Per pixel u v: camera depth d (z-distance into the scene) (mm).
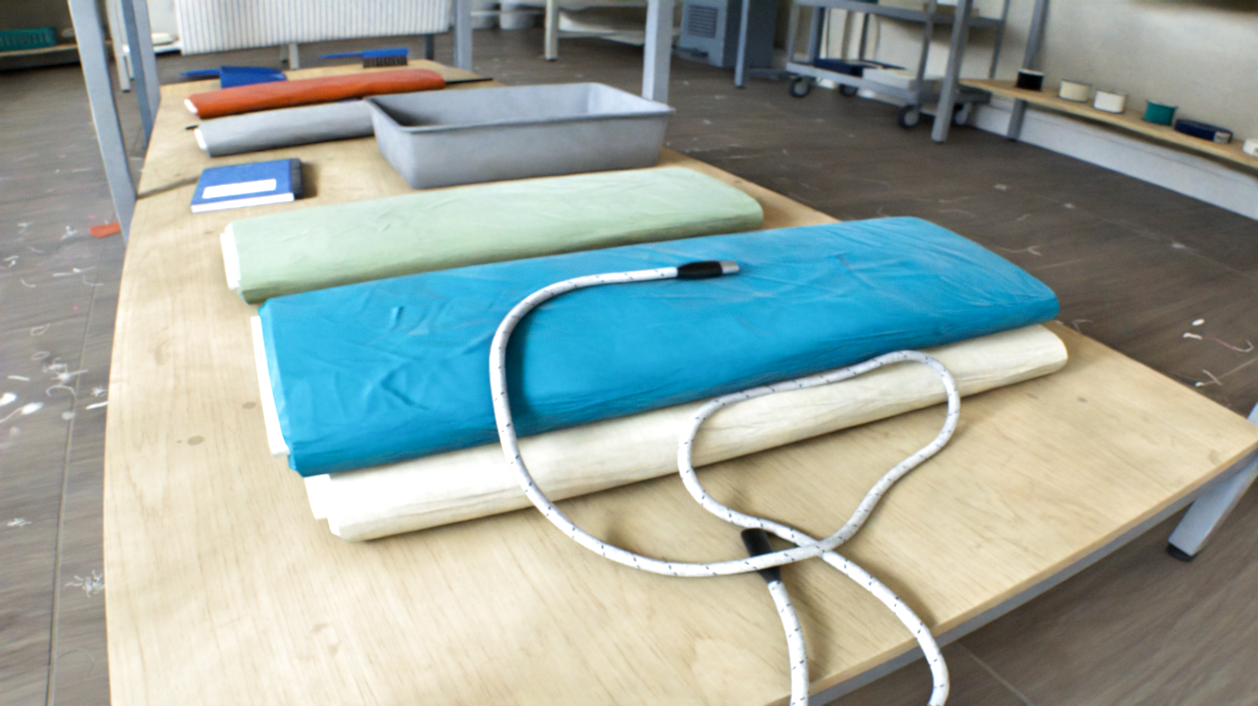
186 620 368
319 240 751
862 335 541
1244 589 655
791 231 686
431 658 367
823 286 582
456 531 457
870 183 1865
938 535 473
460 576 423
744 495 503
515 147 1078
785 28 3421
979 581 435
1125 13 2073
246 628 369
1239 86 1858
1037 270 1405
